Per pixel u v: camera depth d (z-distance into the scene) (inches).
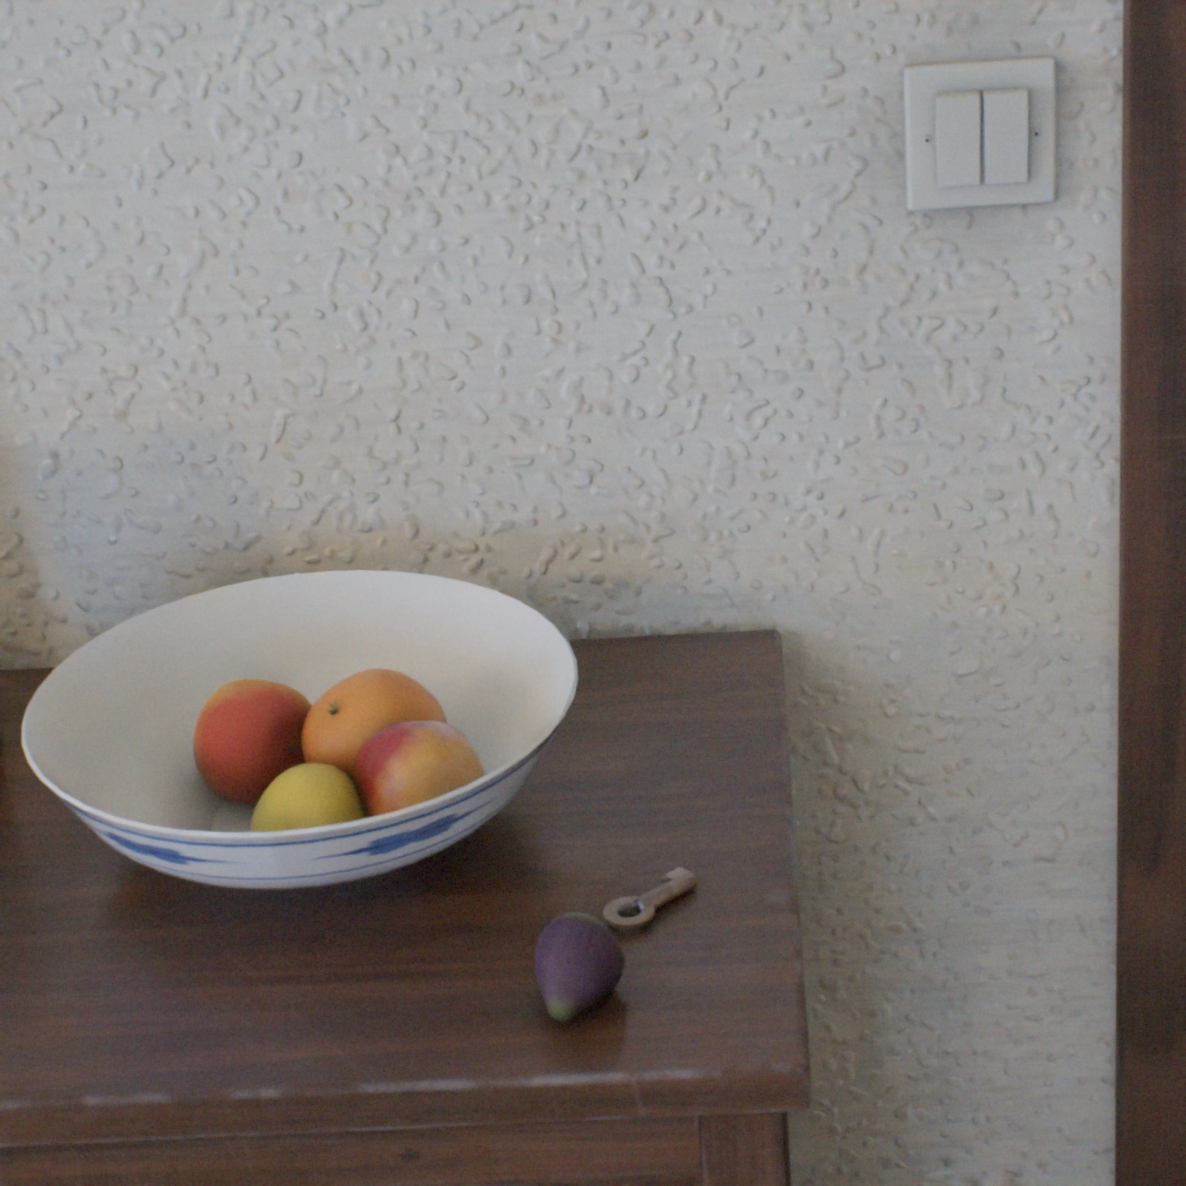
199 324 68.26
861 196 66.56
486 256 67.38
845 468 69.57
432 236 67.19
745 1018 56.05
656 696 67.98
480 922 59.76
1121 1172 77.98
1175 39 64.29
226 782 62.96
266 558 70.93
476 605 66.05
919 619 71.32
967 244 67.02
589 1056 55.28
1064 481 69.61
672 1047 55.36
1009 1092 77.50
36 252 67.55
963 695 72.23
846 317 67.87
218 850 57.46
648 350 68.33
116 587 71.36
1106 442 69.14
